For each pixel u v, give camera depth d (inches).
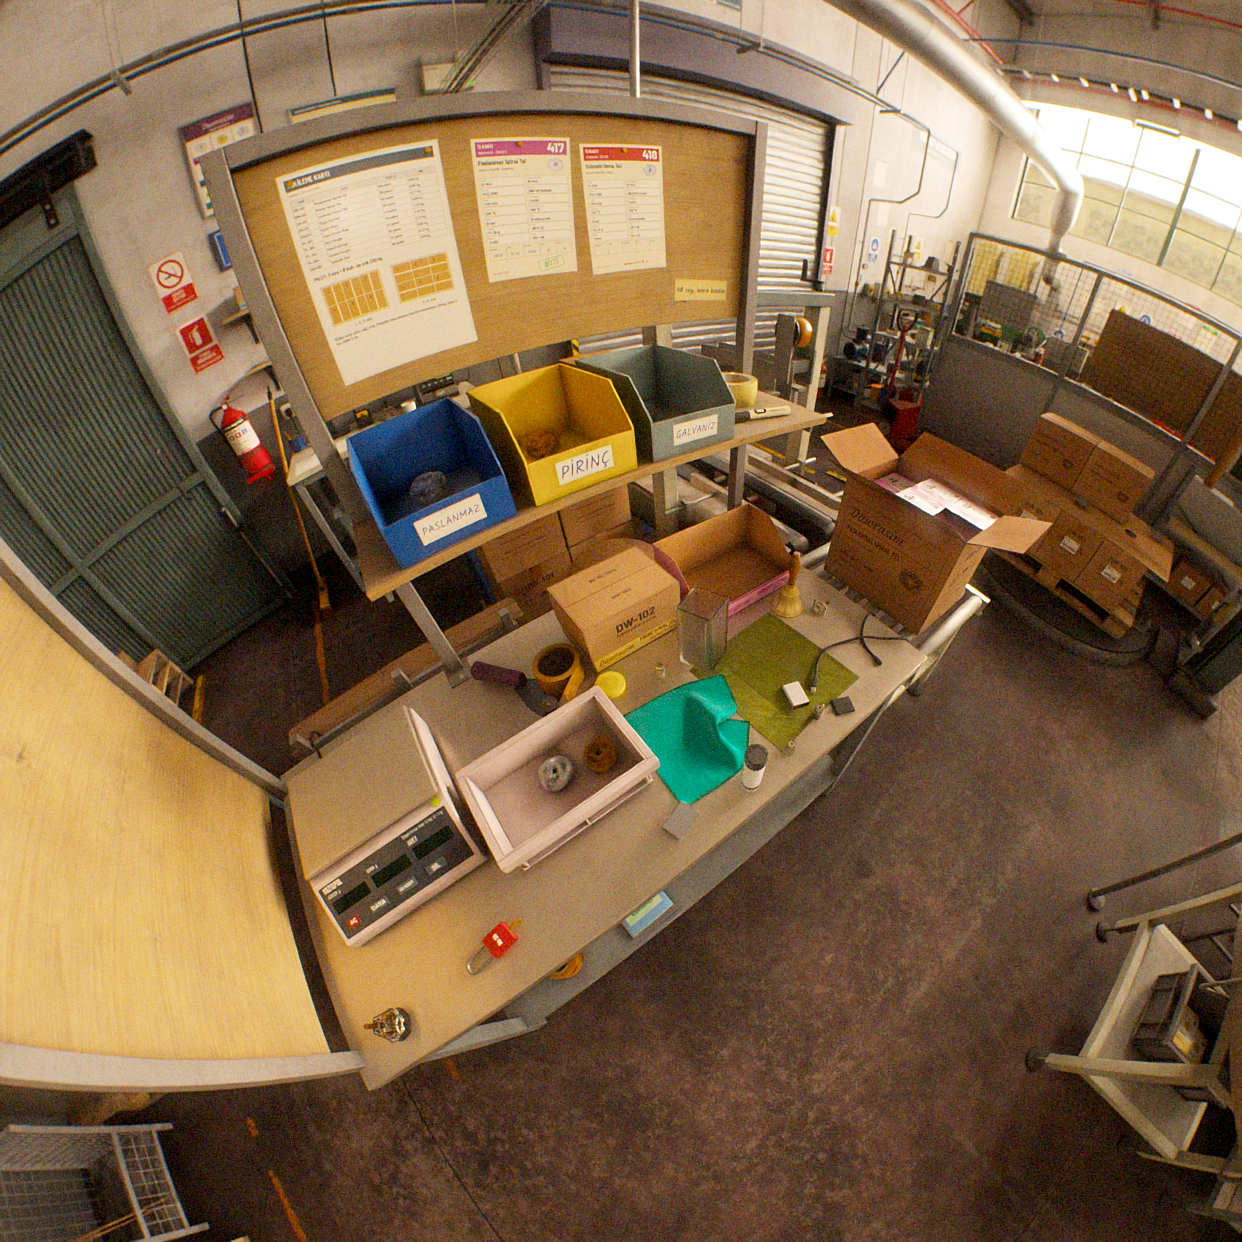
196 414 47.60
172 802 14.59
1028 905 52.47
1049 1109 35.61
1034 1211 27.50
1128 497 74.10
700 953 49.77
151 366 33.22
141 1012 6.89
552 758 28.24
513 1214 29.15
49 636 8.10
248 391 53.71
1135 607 83.20
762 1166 34.85
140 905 9.60
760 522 41.25
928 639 49.06
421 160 10.25
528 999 39.13
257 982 14.29
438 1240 25.14
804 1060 42.30
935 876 55.63
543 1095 38.47
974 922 51.57
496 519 20.05
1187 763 66.20
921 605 46.12
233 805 20.07
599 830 26.98
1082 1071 31.50
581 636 30.97
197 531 59.39
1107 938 48.03
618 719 28.53
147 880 10.66
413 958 21.20
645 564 34.57
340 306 13.24
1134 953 38.58
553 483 20.89
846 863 56.91
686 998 46.50
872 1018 45.01
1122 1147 29.68
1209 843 55.61
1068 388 97.72
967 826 59.97
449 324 17.71
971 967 48.03
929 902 53.50
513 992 20.84
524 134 11.83
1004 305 97.14
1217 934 40.18
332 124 6.18
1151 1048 29.35
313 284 11.55
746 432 27.50
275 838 52.78
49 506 27.56
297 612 84.39
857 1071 41.29
